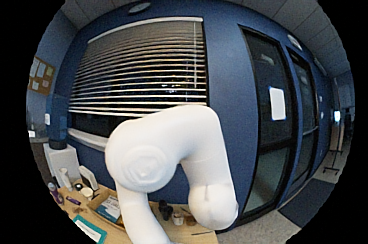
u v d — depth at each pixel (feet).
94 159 1.508
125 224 0.214
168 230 0.613
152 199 1.507
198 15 2.184
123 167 0.188
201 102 2.104
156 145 0.260
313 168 1.792
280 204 1.516
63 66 1.703
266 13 2.468
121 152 0.200
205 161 0.383
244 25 2.268
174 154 0.301
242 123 1.840
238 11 2.406
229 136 1.793
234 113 1.855
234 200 0.337
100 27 2.016
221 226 0.292
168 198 1.543
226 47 2.053
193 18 2.199
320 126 2.114
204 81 2.168
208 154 0.384
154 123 0.298
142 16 2.100
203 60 2.072
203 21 2.209
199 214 0.295
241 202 1.584
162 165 0.248
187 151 0.347
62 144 0.873
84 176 0.898
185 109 0.388
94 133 1.833
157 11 2.152
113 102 1.862
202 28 2.398
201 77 2.115
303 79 2.578
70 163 0.918
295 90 2.119
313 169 1.784
